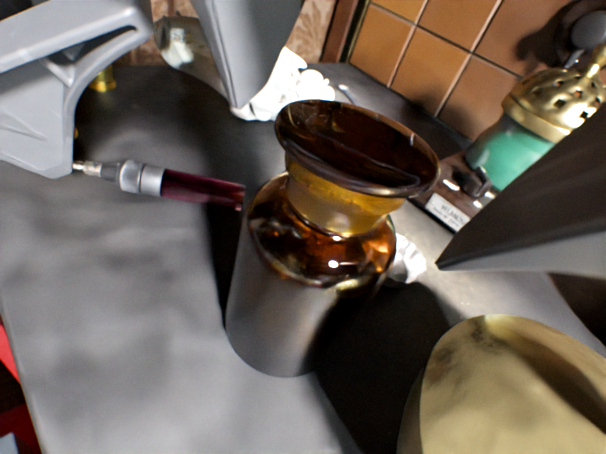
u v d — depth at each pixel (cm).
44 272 18.9
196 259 22.3
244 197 28.0
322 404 17.8
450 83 49.2
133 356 17.0
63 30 9.5
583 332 27.0
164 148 29.9
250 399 17.0
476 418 11.0
